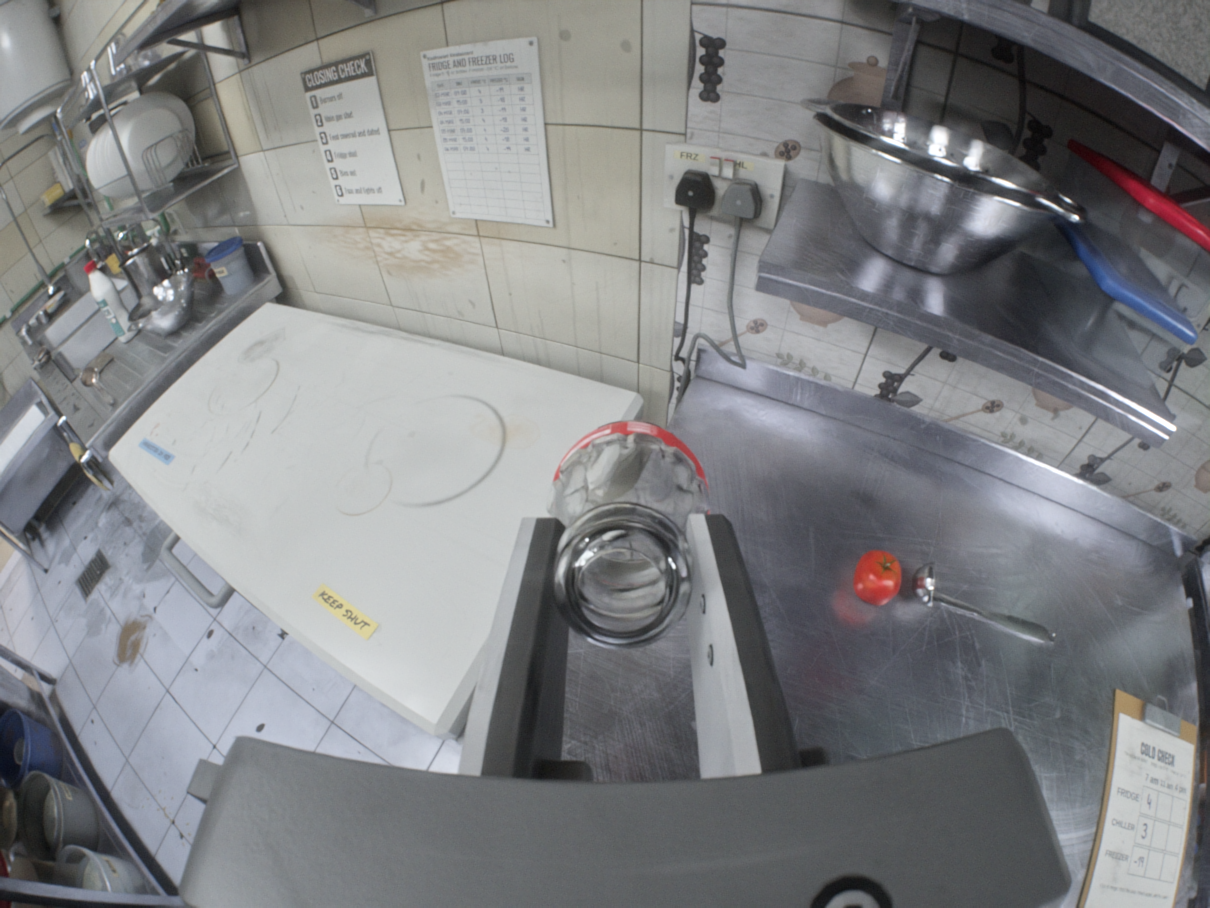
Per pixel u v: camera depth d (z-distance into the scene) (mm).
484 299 906
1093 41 137
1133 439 500
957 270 354
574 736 465
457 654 519
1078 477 575
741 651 70
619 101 531
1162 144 241
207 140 813
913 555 579
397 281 963
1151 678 419
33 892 296
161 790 987
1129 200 313
